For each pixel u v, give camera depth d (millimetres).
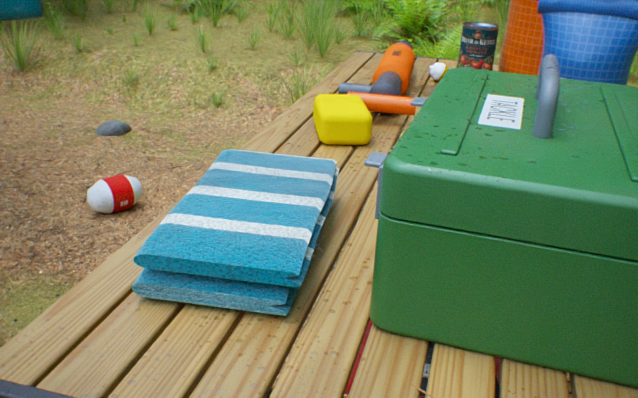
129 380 407
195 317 473
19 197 2370
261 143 841
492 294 426
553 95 470
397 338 461
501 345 437
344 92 986
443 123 504
